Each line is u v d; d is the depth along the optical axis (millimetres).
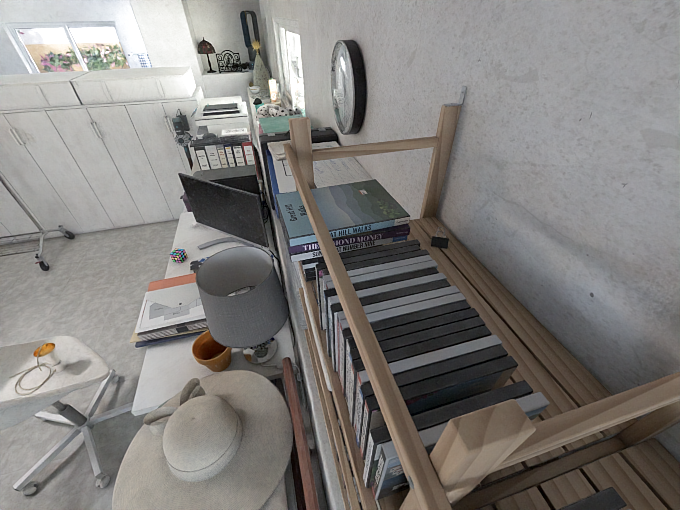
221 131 2494
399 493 292
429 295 328
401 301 321
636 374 342
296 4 1735
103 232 3188
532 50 393
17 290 2530
